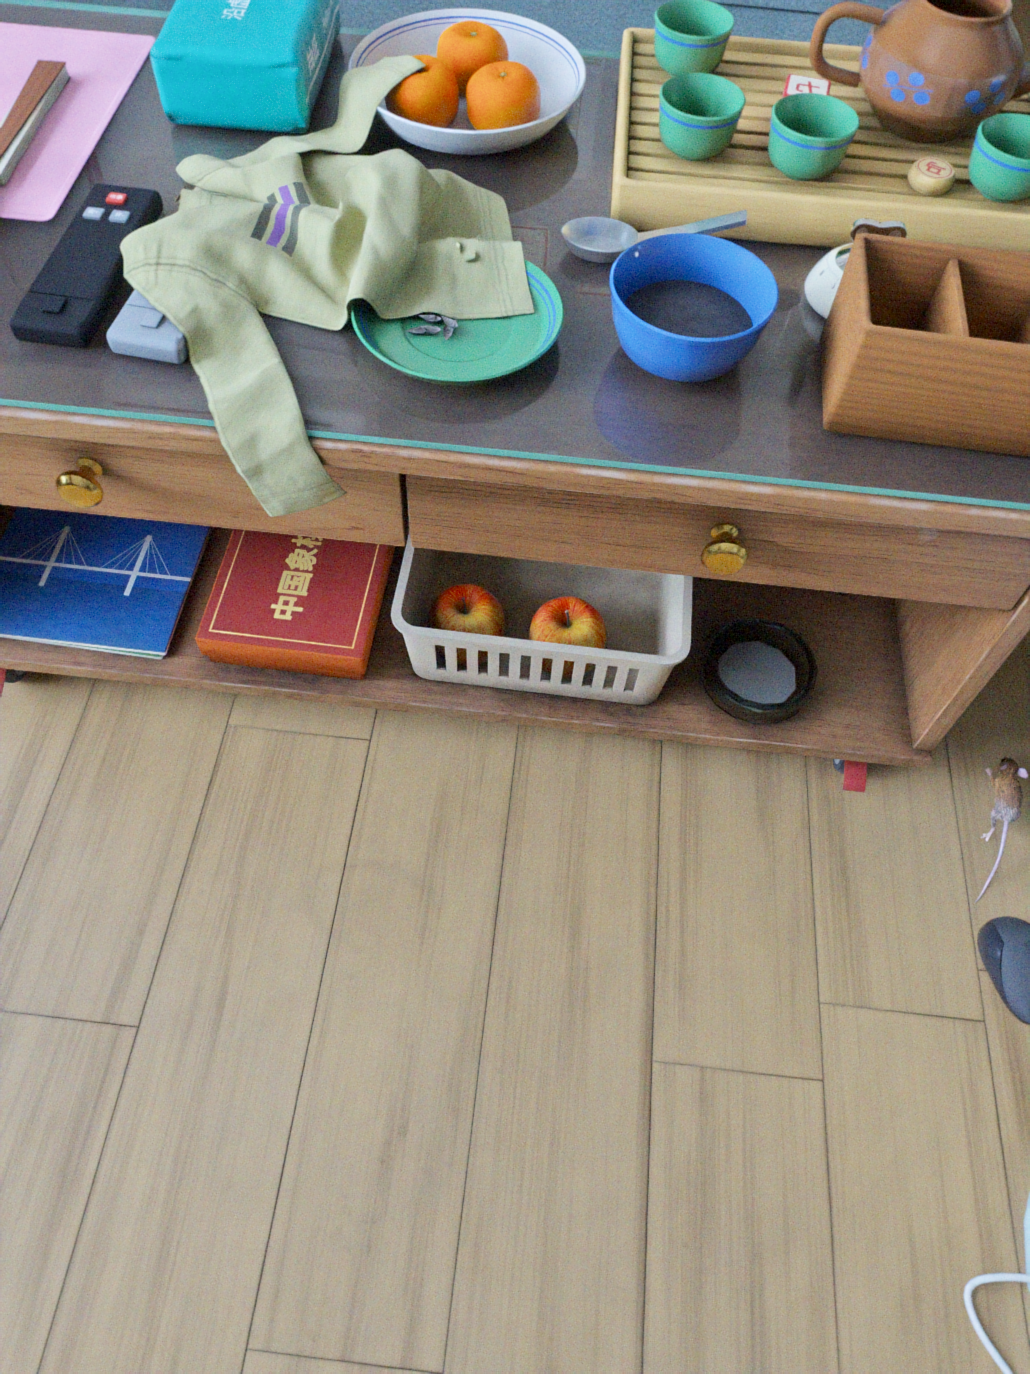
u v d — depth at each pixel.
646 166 0.797
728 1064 0.905
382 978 0.935
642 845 1.014
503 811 1.028
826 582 0.795
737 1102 0.889
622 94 0.840
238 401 0.677
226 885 0.977
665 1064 0.904
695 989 0.940
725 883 0.996
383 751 1.060
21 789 1.022
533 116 0.841
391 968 0.940
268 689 0.996
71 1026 0.902
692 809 1.037
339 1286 0.805
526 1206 0.840
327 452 0.684
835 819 1.037
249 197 0.784
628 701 0.990
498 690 1.003
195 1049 0.896
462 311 0.735
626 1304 0.805
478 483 0.743
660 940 0.963
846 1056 0.913
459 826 1.018
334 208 0.790
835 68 0.824
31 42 0.922
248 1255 0.814
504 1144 0.864
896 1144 0.875
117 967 0.931
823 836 1.026
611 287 0.679
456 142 0.820
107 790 1.025
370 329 0.718
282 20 0.831
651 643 1.036
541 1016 0.922
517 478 0.686
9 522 1.078
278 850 0.997
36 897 0.963
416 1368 0.778
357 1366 0.777
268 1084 0.883
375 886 0.982
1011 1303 0.815
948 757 1.081
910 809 1.046
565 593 1.066
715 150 0.785
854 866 1.010
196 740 1.059
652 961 0.952
